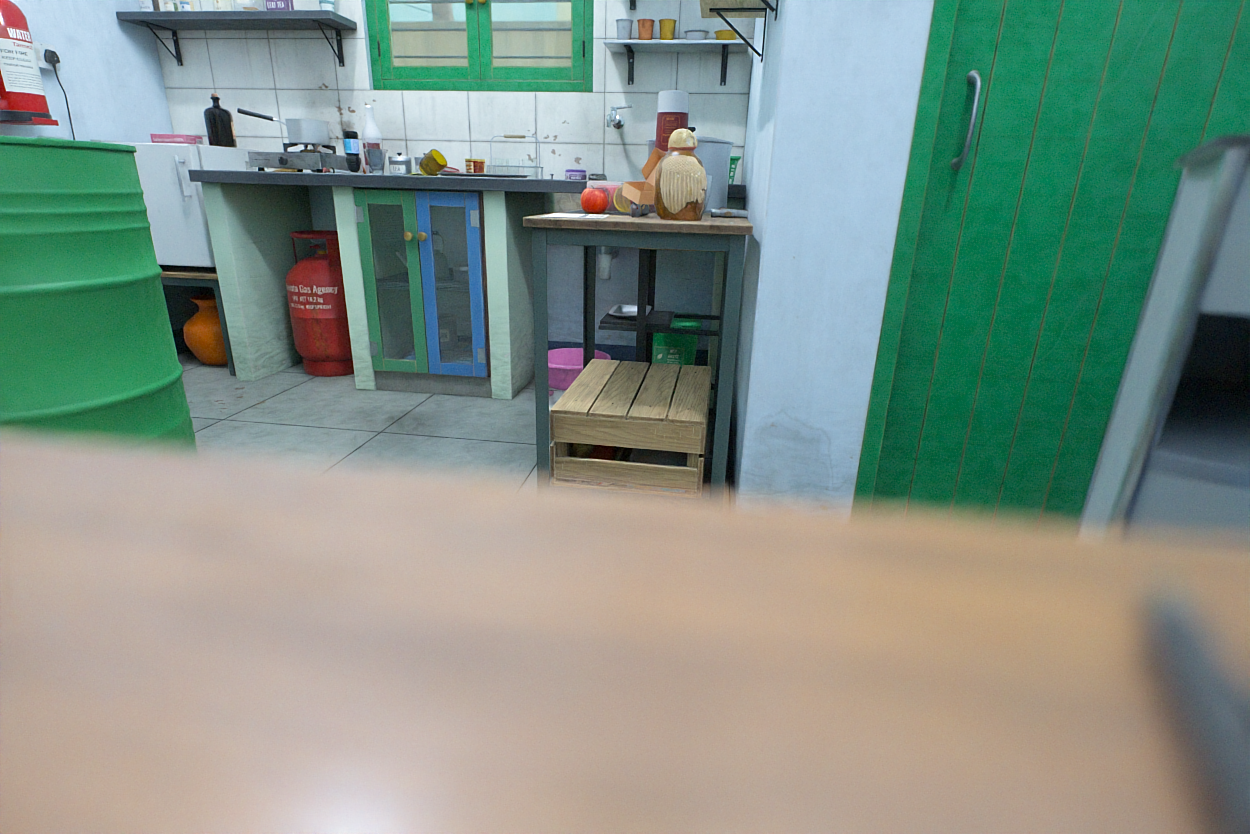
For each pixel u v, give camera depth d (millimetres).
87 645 105
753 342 1332
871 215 1221
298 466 173
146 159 2515
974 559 138
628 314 2092
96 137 2623
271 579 124
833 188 1215
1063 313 1291
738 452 1574
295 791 81
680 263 2863
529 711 95
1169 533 603
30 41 2197
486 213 2349
